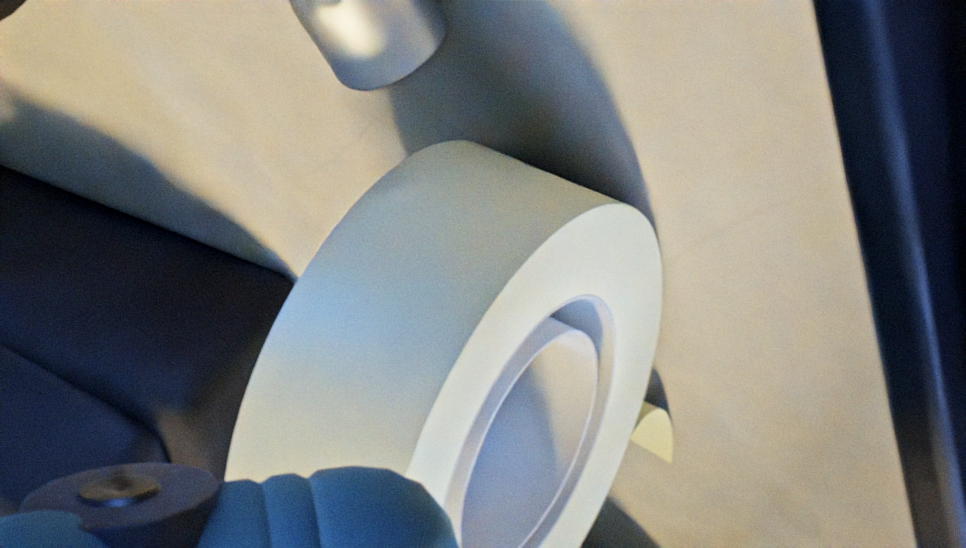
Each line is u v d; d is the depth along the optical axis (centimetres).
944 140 11.2
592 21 21.8
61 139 31.1
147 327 29.3
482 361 20.8
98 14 28.0
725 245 23.0
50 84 30.2
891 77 10.5
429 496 15.9
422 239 21.3
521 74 23.1
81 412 28.6
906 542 24.7
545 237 21.2
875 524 24.9
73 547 15.0
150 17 27.2
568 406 23.8
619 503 28.3
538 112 23.4
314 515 15.6
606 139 23.0
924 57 10.8
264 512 15.6
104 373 28.9
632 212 22.7
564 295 22.0
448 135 24.8
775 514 26.1
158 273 30.0
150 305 29.6
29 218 31.5
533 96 23.3
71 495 15.9
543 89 23.1
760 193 22.0
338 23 22.2
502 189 21.9
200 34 26.7
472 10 22.9
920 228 11.2
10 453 28.3
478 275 20.8
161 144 29.3
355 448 20.5
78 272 30.4
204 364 28.5
